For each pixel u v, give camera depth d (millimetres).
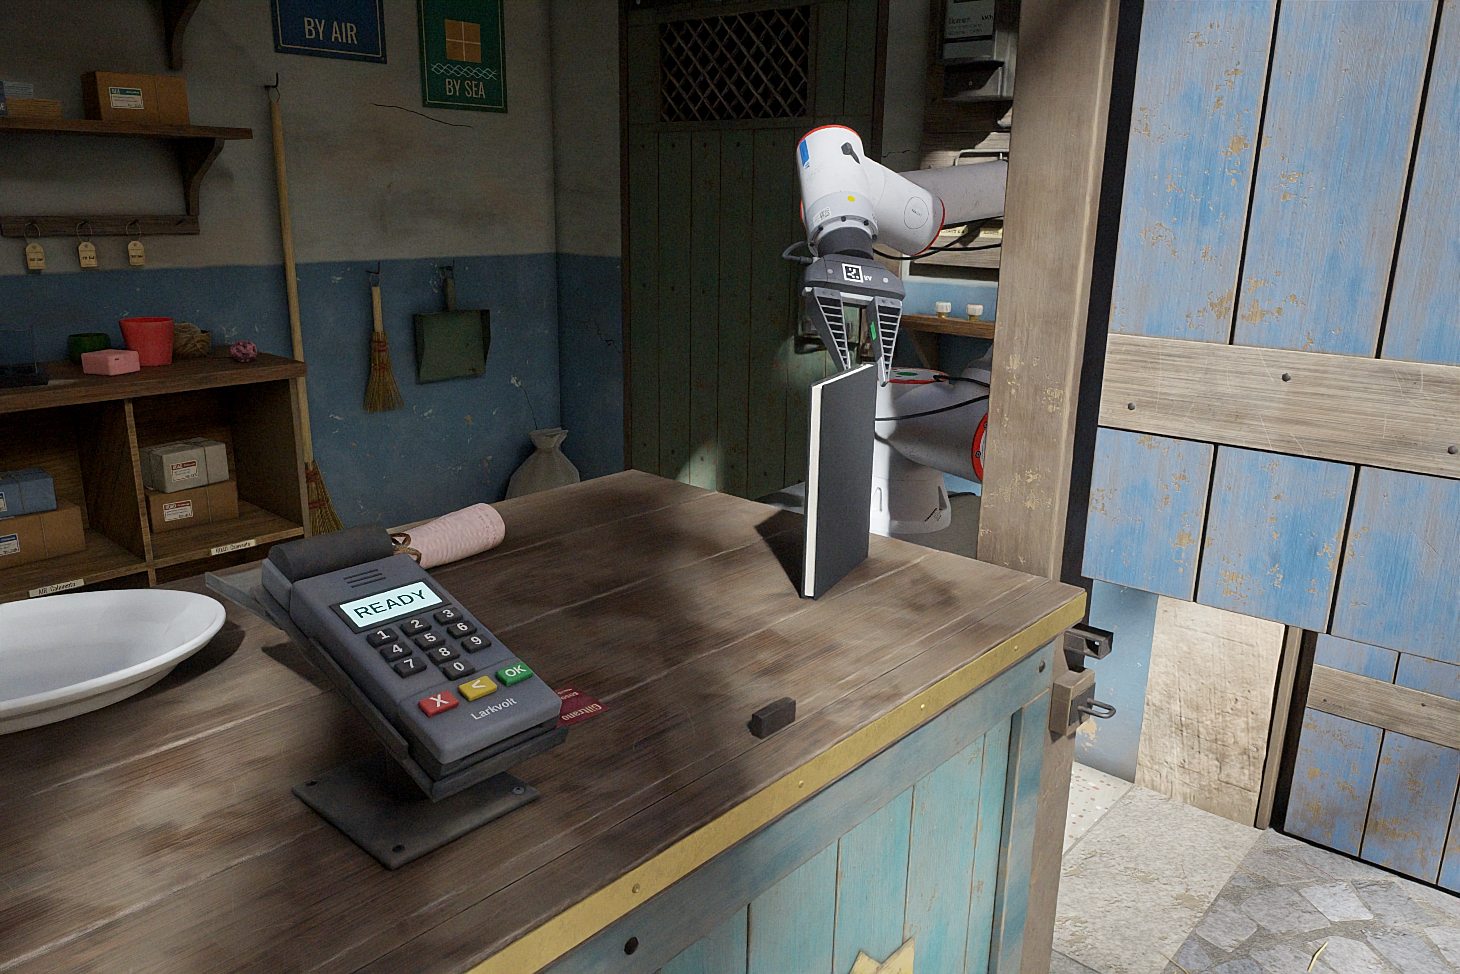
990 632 976
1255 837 2153
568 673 880
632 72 2954
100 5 2284
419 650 643
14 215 2241
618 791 710
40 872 618
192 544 2350
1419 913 1934
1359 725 2018
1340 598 940
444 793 591
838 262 1144
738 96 2723
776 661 909
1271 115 900
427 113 2900
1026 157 1047
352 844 648
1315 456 929
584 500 1366
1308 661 2290
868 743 814
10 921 577
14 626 891
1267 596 979
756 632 970
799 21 3946
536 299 3291
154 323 2264
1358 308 888
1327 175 883
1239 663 2143
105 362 2167
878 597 1056
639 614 1004
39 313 2308
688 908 728
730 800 701
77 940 563
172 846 644
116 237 2392
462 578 1089
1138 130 970
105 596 927
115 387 2099
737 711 821
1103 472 1054
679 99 3575
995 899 1166
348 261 2812
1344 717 2033
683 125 2856
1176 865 2060
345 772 716
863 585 1091
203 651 911
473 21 2947
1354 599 934
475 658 649
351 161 2766
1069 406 1070
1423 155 839
